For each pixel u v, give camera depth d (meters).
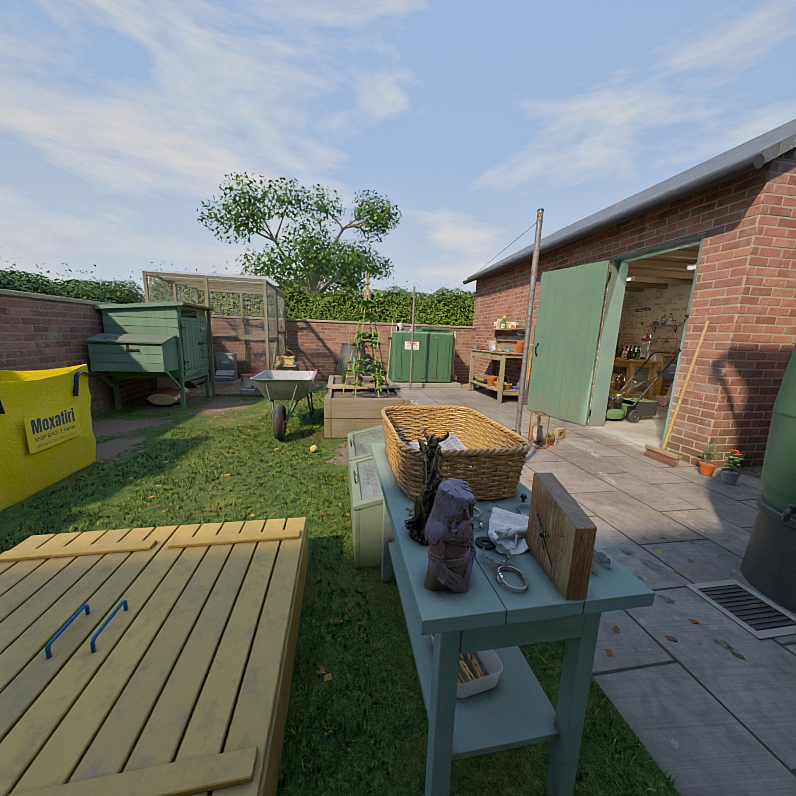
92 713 0.773
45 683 0.835
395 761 0.883
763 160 2.463
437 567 0.597
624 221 3.585
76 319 3.806
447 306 8.965
